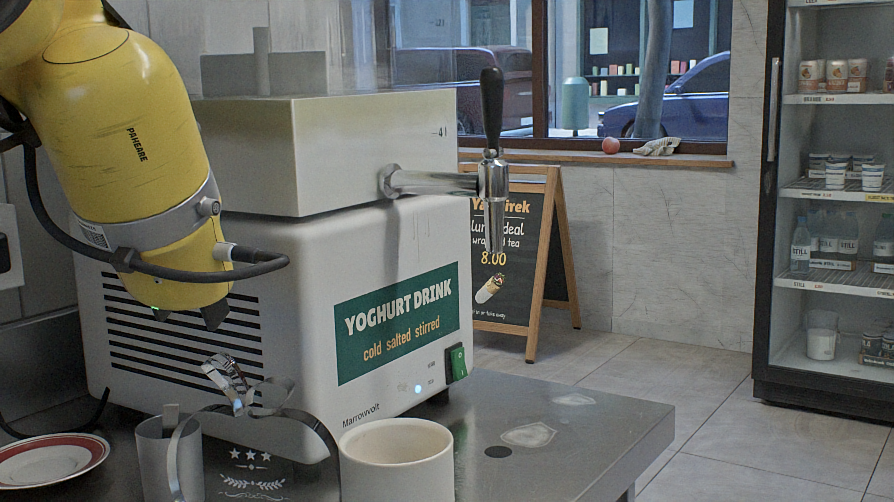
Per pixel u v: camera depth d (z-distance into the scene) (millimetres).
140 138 440
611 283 4146
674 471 2753
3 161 920
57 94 421
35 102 430
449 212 912
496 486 759
